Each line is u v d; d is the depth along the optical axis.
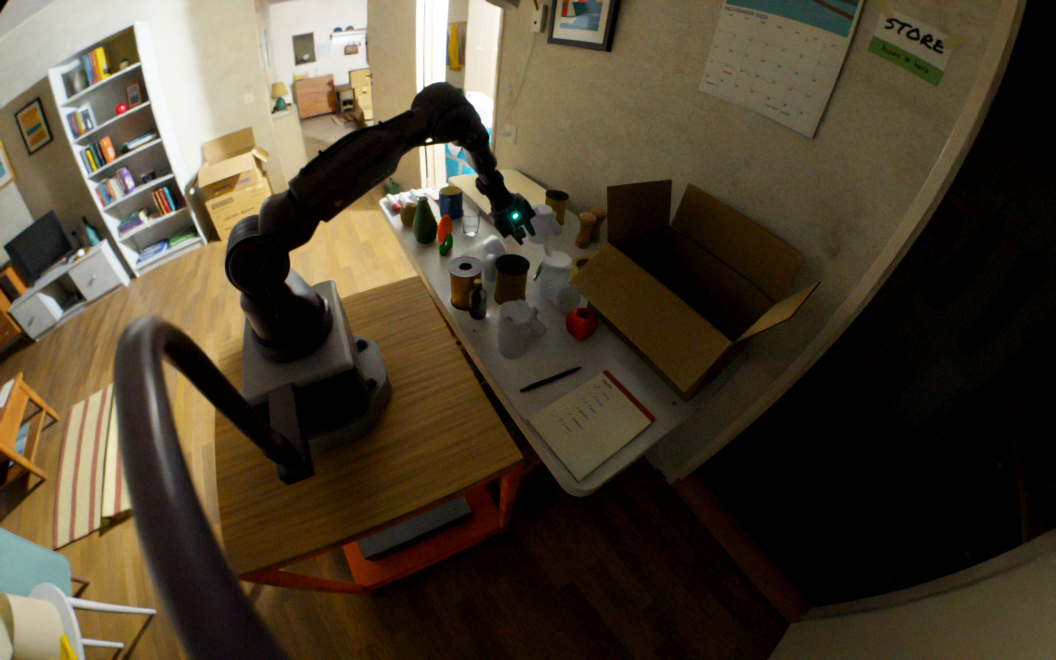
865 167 0.416
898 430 1.567
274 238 0.308
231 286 1.746
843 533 1.112
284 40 3.813
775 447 1.441
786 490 1.280
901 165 0.354
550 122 1.108
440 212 1.051
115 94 0.885
